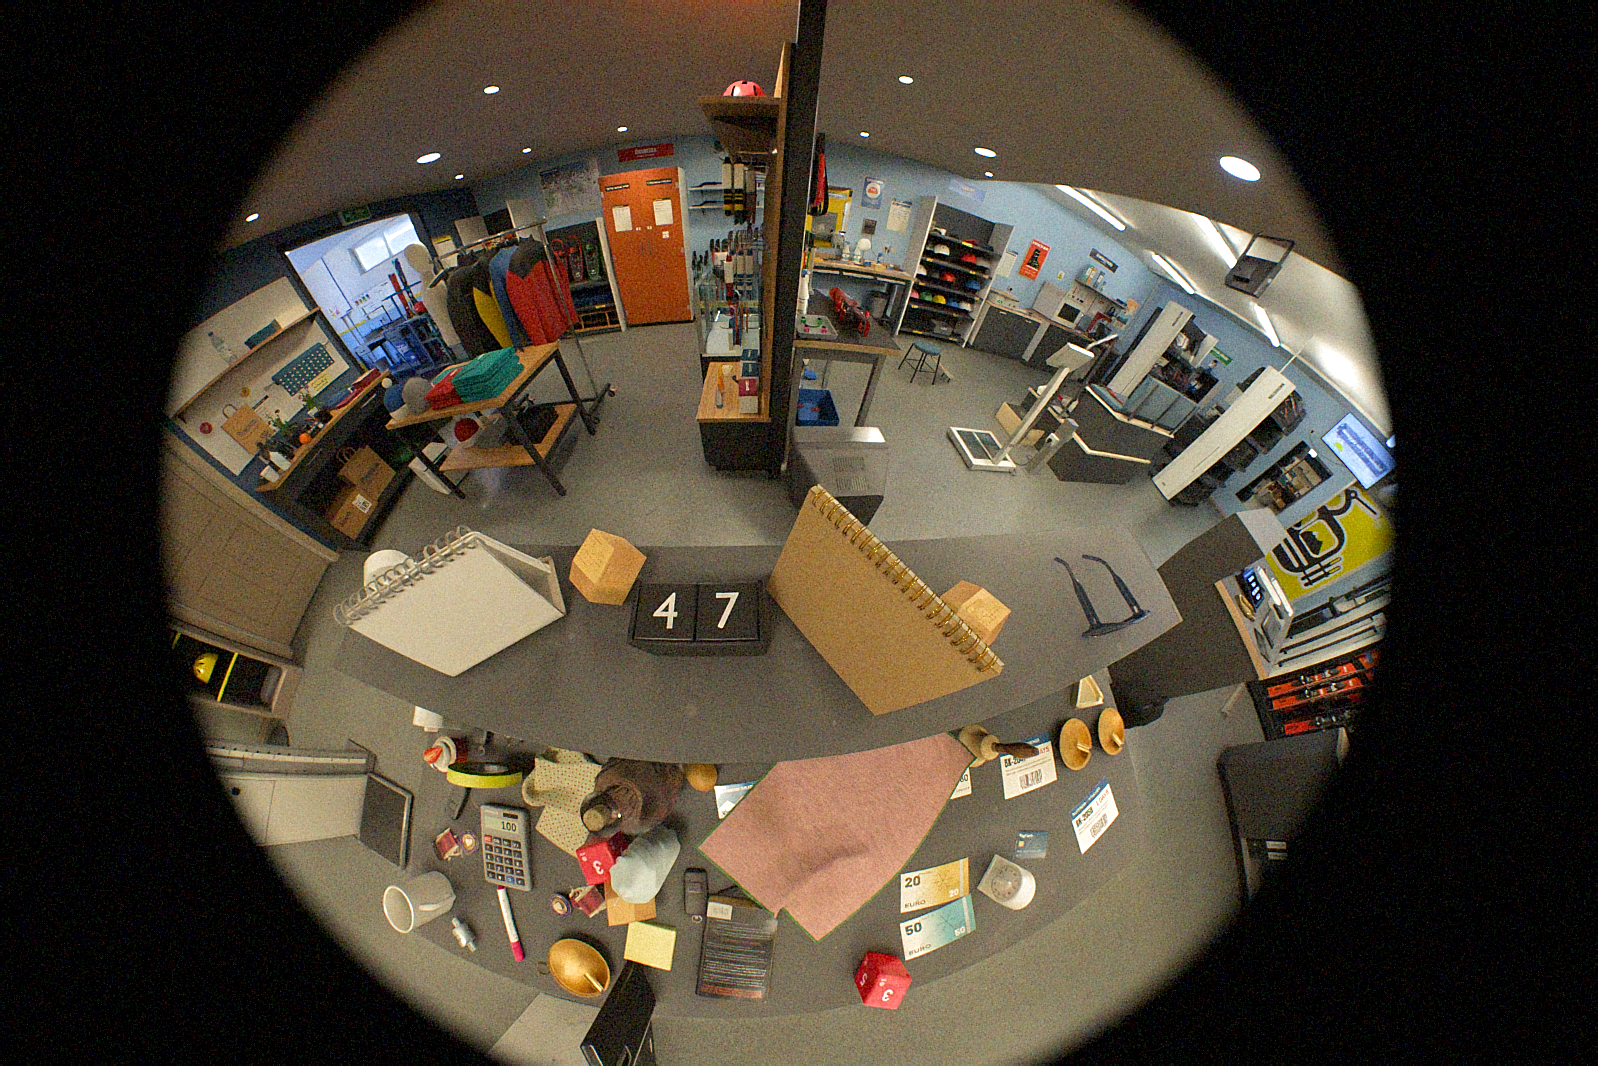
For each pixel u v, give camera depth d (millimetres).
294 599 762
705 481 1876
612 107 1047
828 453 1483
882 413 2483
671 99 1089
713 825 326
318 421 883
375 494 1409
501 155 1248
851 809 347
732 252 1083
